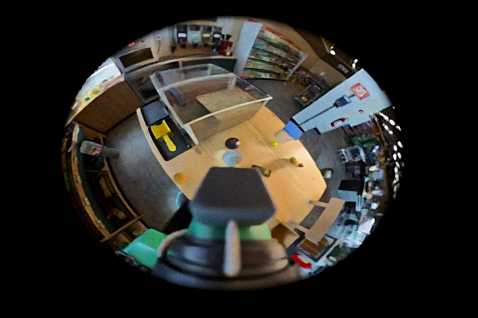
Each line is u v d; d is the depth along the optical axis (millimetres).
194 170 344
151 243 84
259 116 493
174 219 385
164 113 370
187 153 355
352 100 495
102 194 466
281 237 208
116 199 581
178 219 410
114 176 743
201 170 351
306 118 1415
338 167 1976
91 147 369
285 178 423
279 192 396
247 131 444
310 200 422
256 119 480
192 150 363
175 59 569
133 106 887
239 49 914
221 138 404
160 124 343
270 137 467
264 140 452
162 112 369
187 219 470
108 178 604
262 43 796
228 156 175
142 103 975
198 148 371
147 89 1062
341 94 578
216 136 401
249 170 50
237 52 1017
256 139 442
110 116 659
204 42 492
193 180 333
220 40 569
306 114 1354
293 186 423
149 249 67
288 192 407
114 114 700
